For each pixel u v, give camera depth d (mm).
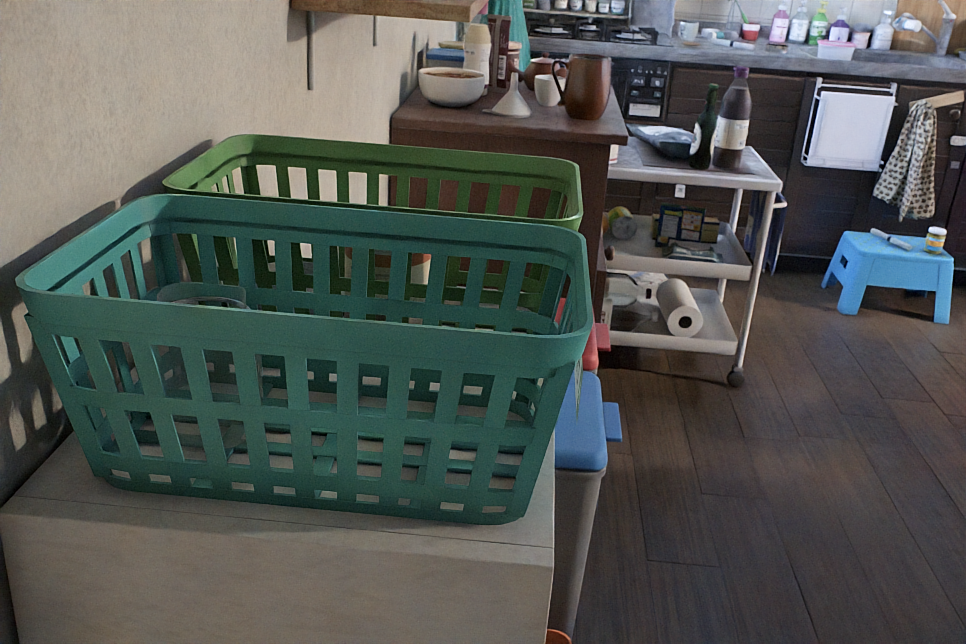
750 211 2829
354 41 1384
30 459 553
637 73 3364
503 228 625
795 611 1824
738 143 2485
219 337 471
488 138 1774
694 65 3351
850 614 1826
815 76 3337
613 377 2717
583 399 1408
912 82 3321
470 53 1970
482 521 528
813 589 1889
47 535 515
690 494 2179
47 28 530
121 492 536
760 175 2497
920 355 3008
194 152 775
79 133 578
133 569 520
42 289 503
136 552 515
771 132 3416
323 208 630
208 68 790
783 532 2063
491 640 522
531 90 2123
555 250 623
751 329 3117
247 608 525
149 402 500
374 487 520
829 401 2665
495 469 577
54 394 575
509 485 568
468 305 640
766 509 2143
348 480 519
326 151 813
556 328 616
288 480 523
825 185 3483
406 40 1899
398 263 636
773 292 3454
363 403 650
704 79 3359
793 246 3585
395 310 644
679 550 1979
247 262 642
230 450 578
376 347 467
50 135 543
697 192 3524
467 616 516
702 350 2668
